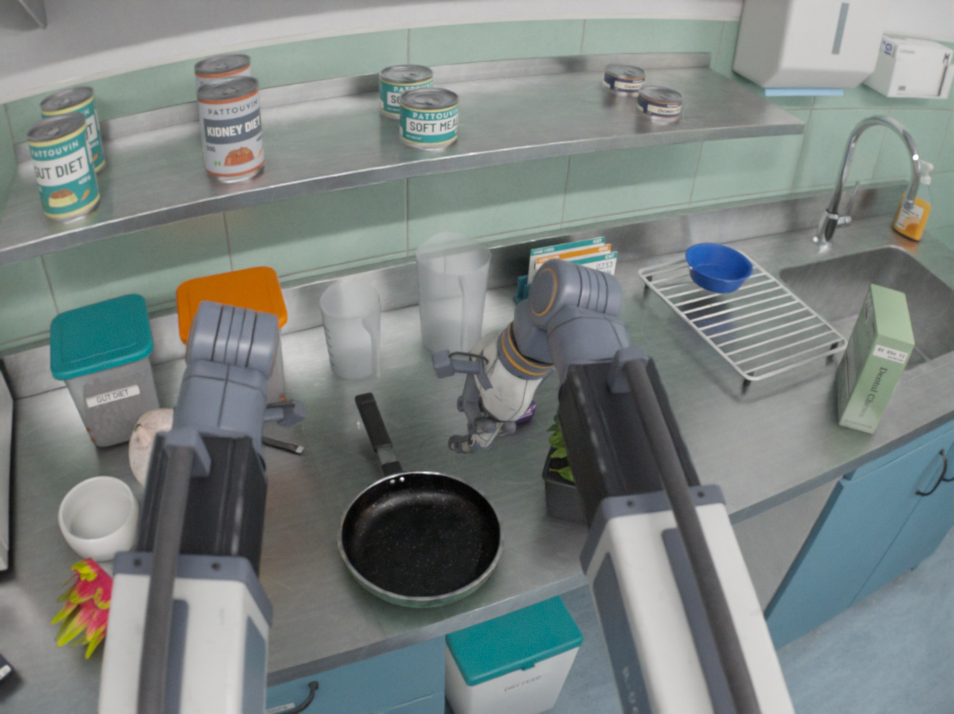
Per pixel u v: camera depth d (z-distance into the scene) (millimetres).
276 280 1106
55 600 840
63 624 778
